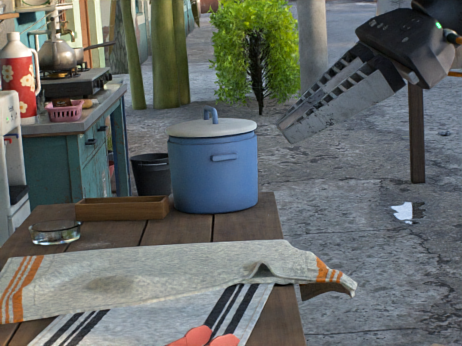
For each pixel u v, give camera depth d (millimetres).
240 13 10015
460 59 966
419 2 828
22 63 3793
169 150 2332
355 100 812
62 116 3864
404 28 823
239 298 1651
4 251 2076
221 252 1944
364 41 900
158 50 10764
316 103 835
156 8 10665
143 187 6177
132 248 2017
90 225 2265
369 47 884
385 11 979
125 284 1706
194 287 1710
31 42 5789
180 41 11102
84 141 4009
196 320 1554
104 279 1731
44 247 2089
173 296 1672
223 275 1740
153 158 6371
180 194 2324
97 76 4808
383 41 829
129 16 10801
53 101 3821
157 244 2057
